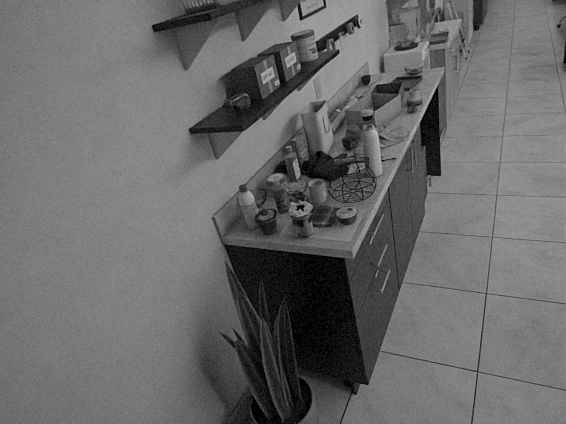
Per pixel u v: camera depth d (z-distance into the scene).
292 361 1.644
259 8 1.658
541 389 1.782
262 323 1.330
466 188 3.238
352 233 1.526
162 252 1.436
